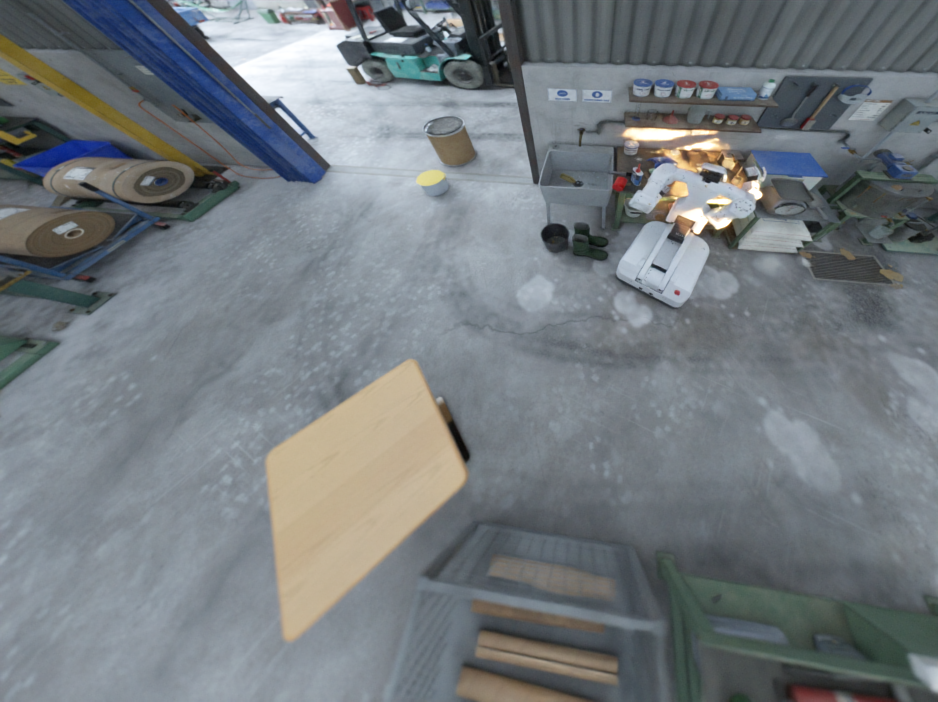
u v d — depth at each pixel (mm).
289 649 1305
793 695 853
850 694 851
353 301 2478
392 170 3743
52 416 1930
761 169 2452
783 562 1461
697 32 2056
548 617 1252
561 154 2861
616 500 1622
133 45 2244
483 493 1648
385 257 2793
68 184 2873
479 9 5087
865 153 2648
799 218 2327
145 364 2149
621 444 1792
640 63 2294
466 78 5287
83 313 2424
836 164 2787
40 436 1856
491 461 1744
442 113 4796
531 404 1943
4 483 1703
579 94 2466
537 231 2996
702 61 2234
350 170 3754
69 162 3002
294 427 1872
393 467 1291
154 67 2391
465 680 1151
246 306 2459
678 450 1768
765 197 2397
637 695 1106
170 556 1500
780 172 2420
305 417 1909
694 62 2241
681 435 1819
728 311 2375
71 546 1528
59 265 2485
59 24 2550
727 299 2448
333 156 3977
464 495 1643
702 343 2202
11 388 2049
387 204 3304
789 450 1762
